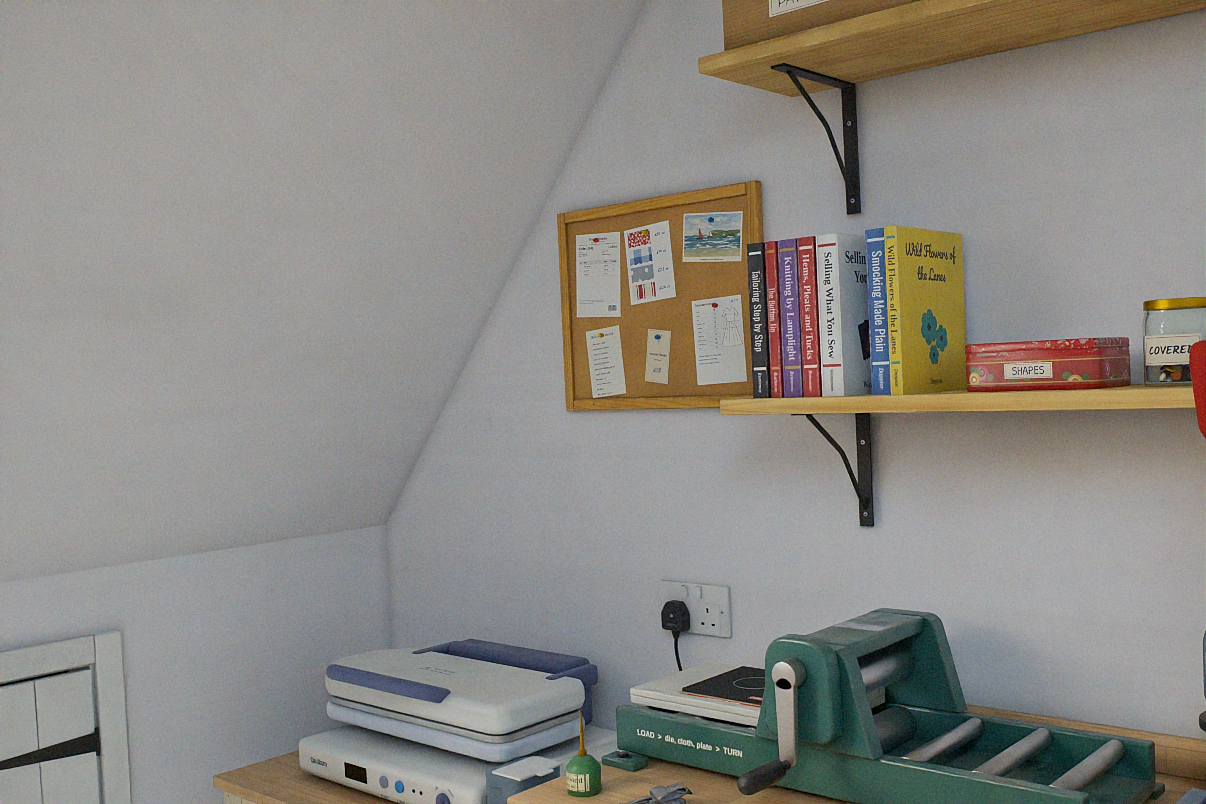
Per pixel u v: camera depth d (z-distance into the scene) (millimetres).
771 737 1510
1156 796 1435
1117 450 1567
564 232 2190
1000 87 1650
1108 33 1549
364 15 1725
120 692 2140
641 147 2082
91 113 1560
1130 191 1541
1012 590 1672
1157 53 1510
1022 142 1633
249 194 1806
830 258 1593
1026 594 1659
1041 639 1647
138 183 1673
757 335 1669
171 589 2235
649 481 2105
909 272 1548
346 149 1866
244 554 2351
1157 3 1429
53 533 2008
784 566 1925
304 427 2233
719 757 1579
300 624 2442
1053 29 1529
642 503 2118
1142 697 1559
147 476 2060
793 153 1878
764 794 1527
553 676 2009
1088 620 1602
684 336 2025
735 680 1700
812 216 1860
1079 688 1614
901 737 1590
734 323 1953
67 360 1795
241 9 1598
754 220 1911
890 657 1584
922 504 1758
